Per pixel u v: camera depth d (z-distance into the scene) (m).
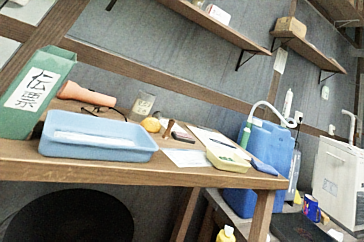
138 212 0.854
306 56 1.734
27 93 0.384
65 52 0.610
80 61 0.790
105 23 0.860
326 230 1.074
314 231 1.011
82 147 0.384
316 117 1.805
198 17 1.012
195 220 1.004
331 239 0.957
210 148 0.661
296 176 1.251
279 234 0.851
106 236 0.523
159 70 0.980
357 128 2.103
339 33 2.304
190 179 0.498
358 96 2.444
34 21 0.722
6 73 0.663
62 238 0.476
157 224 0.894
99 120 0.529
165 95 0.984
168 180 0.465
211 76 1.162
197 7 0.997
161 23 1.014
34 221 0.491
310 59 1.775
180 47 1.063
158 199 0.909
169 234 0.921
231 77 1.253
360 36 2.708
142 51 0.941
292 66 1.668
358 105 2.388
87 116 0.513
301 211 1.185
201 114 1.094
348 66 2.362
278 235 0.853
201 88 1.110
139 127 0.584
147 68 0.944
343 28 2.546
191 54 1.099
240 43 1.204
